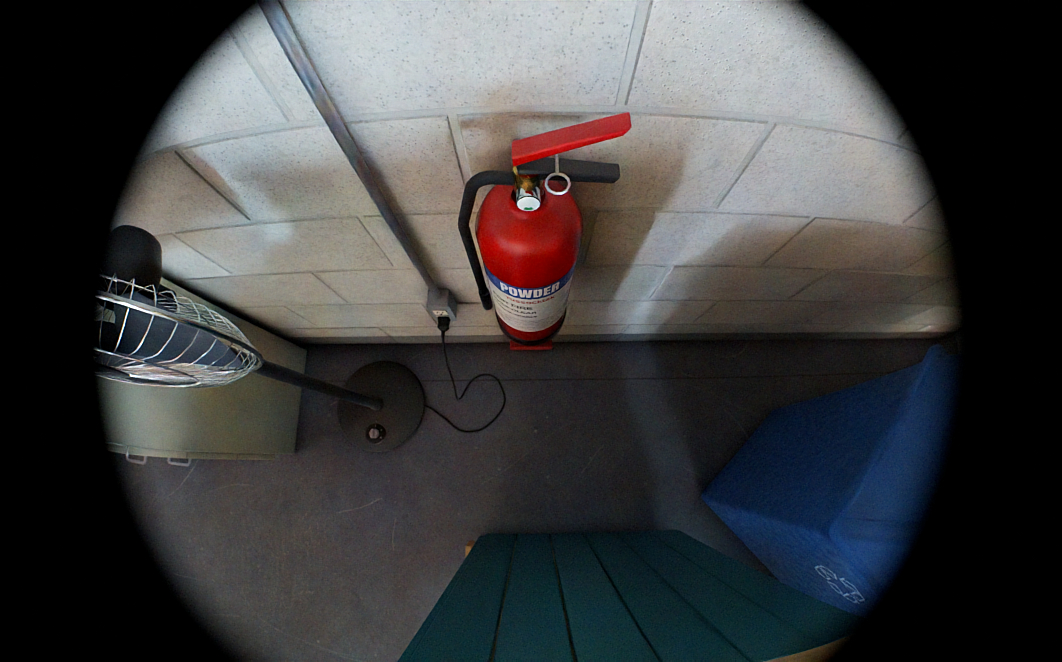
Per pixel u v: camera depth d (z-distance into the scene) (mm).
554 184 468
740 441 1307
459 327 1233
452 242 728
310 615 1160
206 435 909
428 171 538
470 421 1338
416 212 637
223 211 596
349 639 1141
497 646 476
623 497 1264
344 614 1164
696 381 1368
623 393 1359
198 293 929
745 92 400
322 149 483
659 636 489
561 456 1303
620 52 362
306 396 1368
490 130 467
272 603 1167
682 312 1112
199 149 453
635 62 375
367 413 1314
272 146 469
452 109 437
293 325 1195
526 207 417
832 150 472
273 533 1234
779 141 468
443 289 934
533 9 320
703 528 1231
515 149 371
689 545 987
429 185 567
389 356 1406
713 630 491
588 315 1130
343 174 535
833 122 424
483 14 324
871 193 551
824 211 612
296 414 1335
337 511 1257
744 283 913
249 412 1086
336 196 582
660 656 435
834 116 415
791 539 796
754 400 1346
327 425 1339
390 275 863
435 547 1226
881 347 1393
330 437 1327
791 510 752
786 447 1007
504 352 1406
